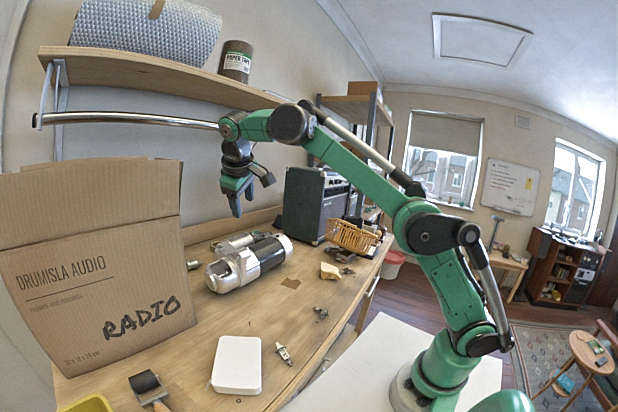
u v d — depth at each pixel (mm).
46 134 196
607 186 788
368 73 1961
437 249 183
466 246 162
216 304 408
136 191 217
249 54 508
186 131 592
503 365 811
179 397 176
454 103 2055
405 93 2354
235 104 669
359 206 1142
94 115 227
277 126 235
